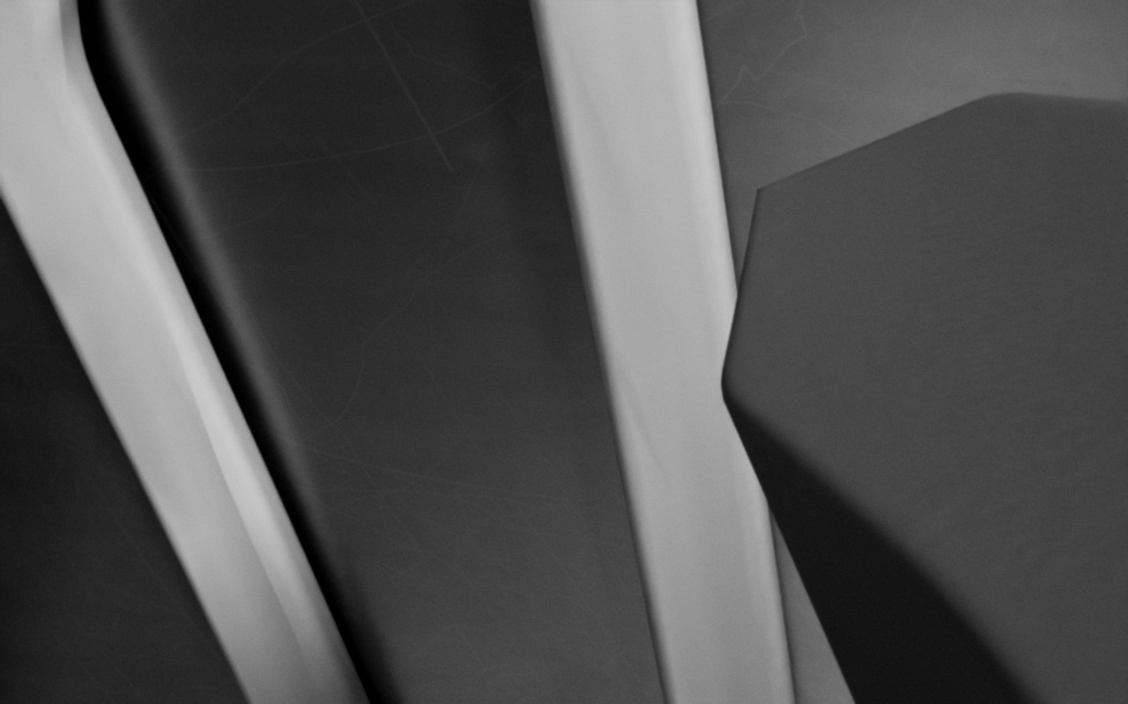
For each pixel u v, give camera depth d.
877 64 0.142
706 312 0.152
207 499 0.186
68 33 0.145
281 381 0.182
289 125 0.157
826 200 0.063
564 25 0.132
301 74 0.153
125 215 0.157
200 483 0.184
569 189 0.145
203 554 0.193
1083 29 0.136
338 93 0.153
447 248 0.164
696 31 0.133
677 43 0.132
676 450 0.166
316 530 0.199
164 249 0.164
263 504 0.186
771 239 0.061
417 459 0.187
